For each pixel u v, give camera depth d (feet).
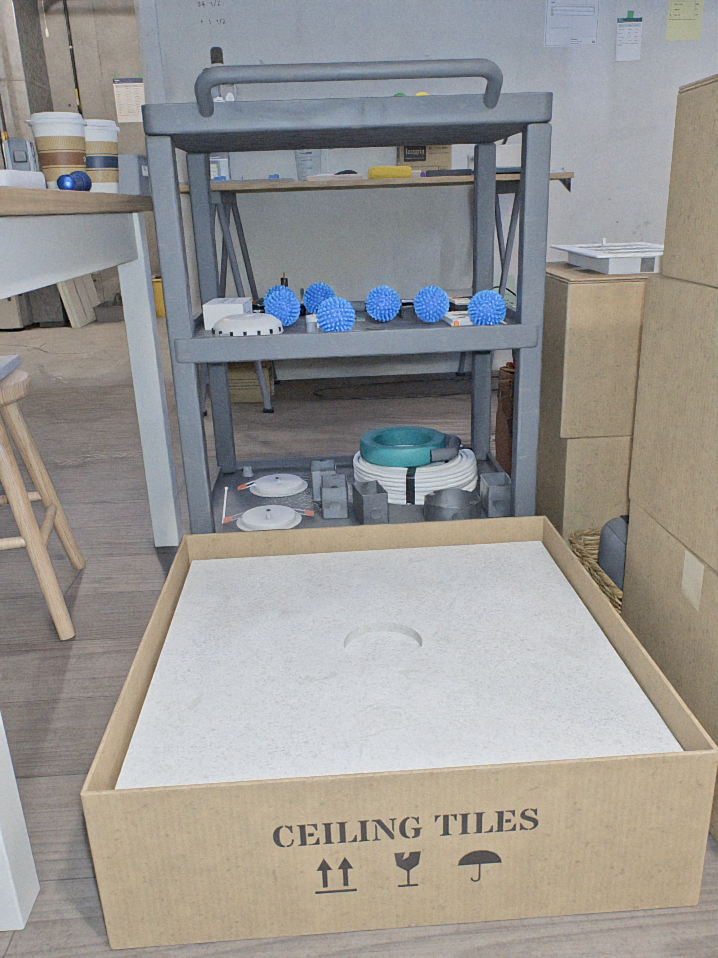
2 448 4.352
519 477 4.572
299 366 11.299
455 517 4.708
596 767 2.510
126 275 5.180
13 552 5.832
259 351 4.236
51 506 5.189
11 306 16.897
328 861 2.576
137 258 5.113
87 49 17.616
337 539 4.405
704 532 2.979
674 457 3.181
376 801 2.505
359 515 4.835
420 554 4.348
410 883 2.627
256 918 2.640
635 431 3.537
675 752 2.521
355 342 4.249
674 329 3.114
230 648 3.485
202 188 5.160
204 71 3.623
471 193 10.647
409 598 3.868
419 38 9.989
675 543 3.211
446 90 10.207
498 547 4.400
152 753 2.827
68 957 2.631
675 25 10.104
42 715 3.913
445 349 4.290
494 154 5.194
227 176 10.106
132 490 7.045
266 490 5.365
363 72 3.636
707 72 10.313
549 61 10.163
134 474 7.475
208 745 2.858
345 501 4.906
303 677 3.250
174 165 3.942
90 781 2.496
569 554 3.978
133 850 2.515
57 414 9.843
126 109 18.055
